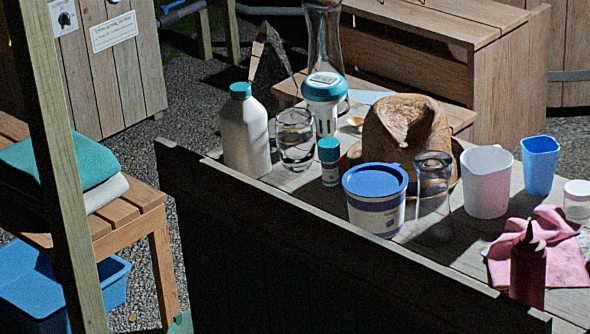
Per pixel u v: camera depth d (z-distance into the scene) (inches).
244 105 88.45
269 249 86.30
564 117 165.77
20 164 118.59
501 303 70.21
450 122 146.47
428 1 155.13
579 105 163.49
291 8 180.79
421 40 167.25
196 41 196.87
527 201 85.91
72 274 111.94
